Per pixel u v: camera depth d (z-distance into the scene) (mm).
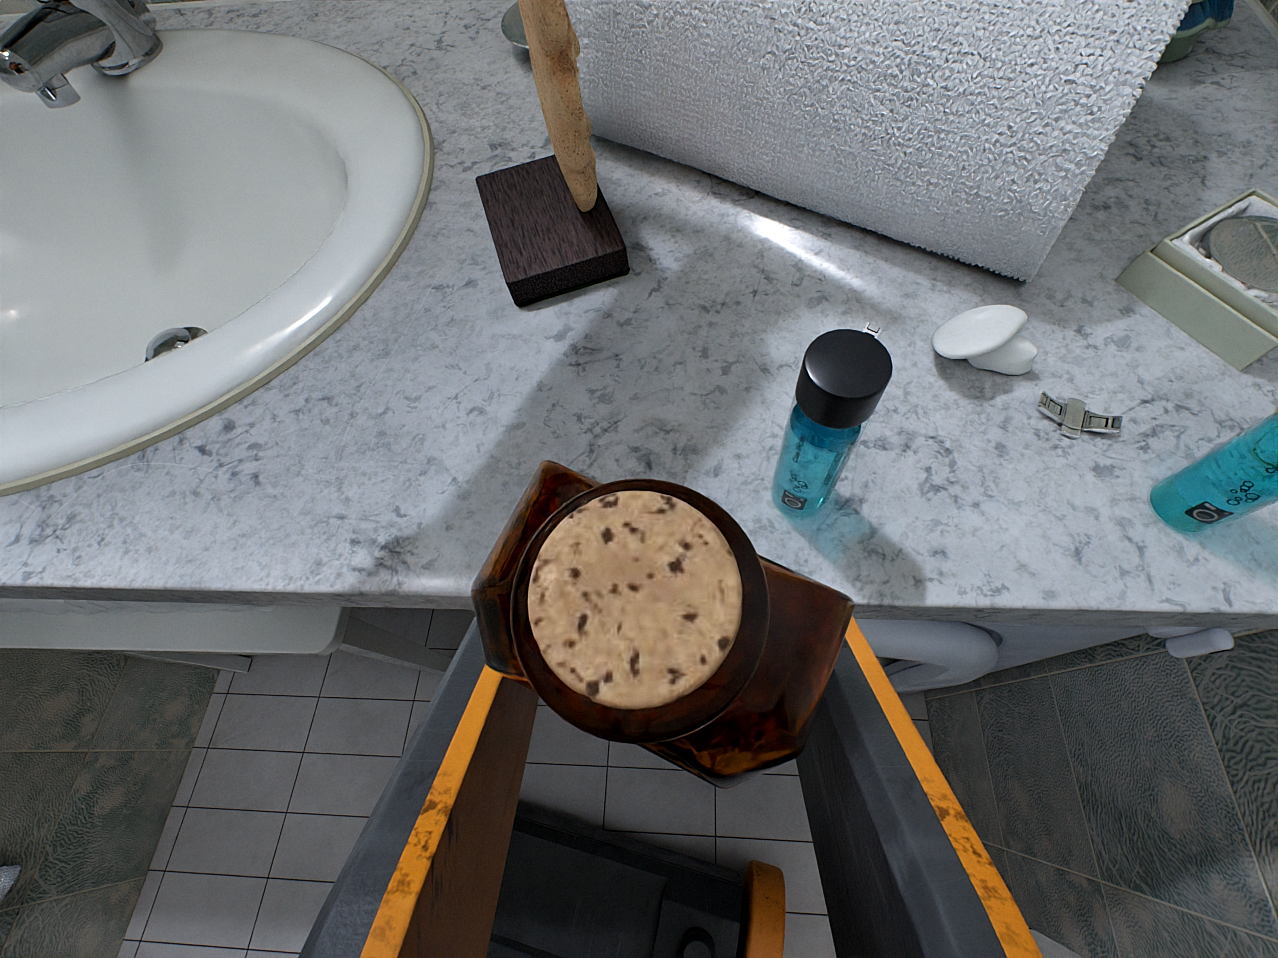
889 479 271
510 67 451
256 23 512
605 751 1037
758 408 293
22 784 818
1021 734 724
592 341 321
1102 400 281
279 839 1012
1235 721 433
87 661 903
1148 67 225
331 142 417
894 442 279
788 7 279
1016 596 242
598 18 328
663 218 361
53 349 523
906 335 307
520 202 347
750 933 752
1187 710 476
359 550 274
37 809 836
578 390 307
